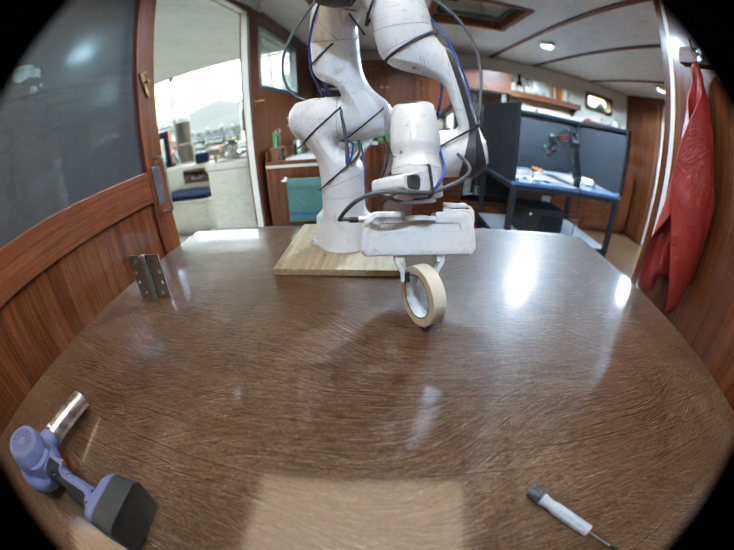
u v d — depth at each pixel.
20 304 0.380
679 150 0.477
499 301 0.608
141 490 0.218
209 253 0.859
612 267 0.734
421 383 0.430
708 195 0.437
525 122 2.590
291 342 0.515
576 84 2.786
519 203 2.550
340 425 0.370
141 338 0.510
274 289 0.670
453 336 0.519
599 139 2.193
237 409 0.387
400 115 0.465
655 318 0.507
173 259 0.834
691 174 0.465
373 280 0.696
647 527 0.156
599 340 0.474
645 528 0.156
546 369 0.431
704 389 0.295
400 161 0.478
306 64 2.677
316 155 0.698
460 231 0.506
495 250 0.831
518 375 0.427
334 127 0.647
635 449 0.265
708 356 0.482
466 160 0.506
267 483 0.293
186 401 0.390
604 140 2.115
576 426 0.328
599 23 1.027
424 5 0.385
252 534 0.234
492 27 1.771
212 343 0.509
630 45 1.109
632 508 0.192
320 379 0.442
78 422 0.311
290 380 0.439
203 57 2.600
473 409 0.382
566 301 0.595
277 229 1.011
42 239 0.443
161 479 0.273
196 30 1.709
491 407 0.381
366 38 2.453
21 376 0.355
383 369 0.458
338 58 0.536
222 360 0.472
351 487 0.293
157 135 0.842
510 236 0.928
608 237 2.218
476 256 0.797
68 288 0.548
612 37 1.141
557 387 0.395
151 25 0.619
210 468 0.301
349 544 0.233
